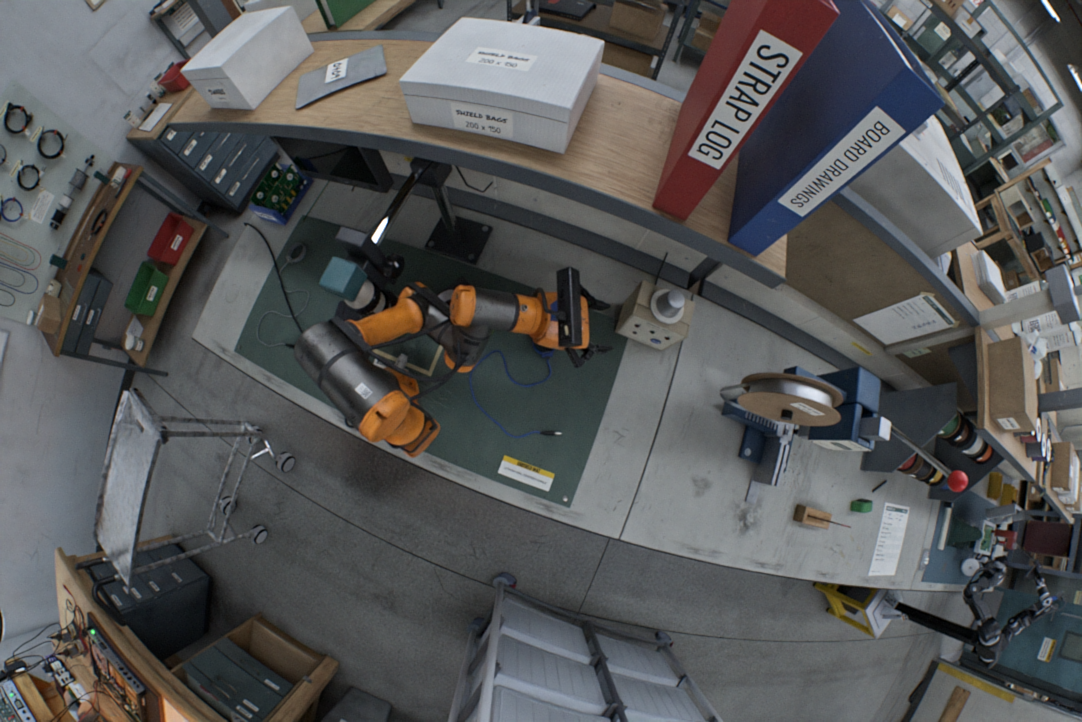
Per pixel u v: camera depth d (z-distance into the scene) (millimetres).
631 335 812
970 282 440
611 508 757
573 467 769
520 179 414
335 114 409
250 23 326
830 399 463
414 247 856
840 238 535
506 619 1140
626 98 433
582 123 415
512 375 804
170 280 1483
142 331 1406
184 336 1649
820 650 1430
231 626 1303
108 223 866
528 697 731
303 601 1405
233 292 813
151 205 1334
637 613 1499
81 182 723
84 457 1131
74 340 824
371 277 534
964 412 737
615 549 1567
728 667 1424
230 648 972
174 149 1077
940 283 431
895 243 442
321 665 1245
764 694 1369
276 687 933
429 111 378
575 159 400
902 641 1401
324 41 458
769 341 859
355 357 383
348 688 1305
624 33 1664
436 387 479
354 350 394
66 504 932
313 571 1450
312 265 835
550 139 381
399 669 1366
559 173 394
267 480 1529
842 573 729
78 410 1079
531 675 844
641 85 445
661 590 1528
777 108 311
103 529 595
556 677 876
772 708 1338
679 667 1129
